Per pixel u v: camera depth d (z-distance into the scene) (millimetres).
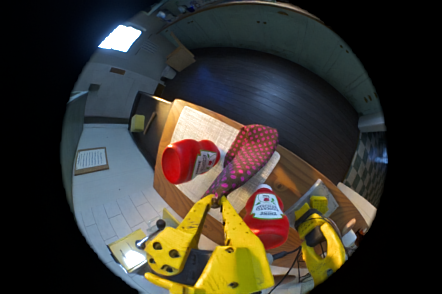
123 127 716
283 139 972
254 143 208
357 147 486
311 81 717
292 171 202
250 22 380
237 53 1016
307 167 186
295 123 900
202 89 1276
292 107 889
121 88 800
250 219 119
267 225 94
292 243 197
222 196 96
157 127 529
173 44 1061
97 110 546
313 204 154
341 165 660
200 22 479
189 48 1281
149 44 655
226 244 51
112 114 883
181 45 875
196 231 52
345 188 505
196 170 150
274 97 952
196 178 302
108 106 736
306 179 188
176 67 1279
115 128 613
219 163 268
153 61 1057
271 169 220
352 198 320
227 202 87
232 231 55
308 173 186
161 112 507
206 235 326
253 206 152
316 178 176
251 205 159
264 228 91
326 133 747
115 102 835
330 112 680
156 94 1522
